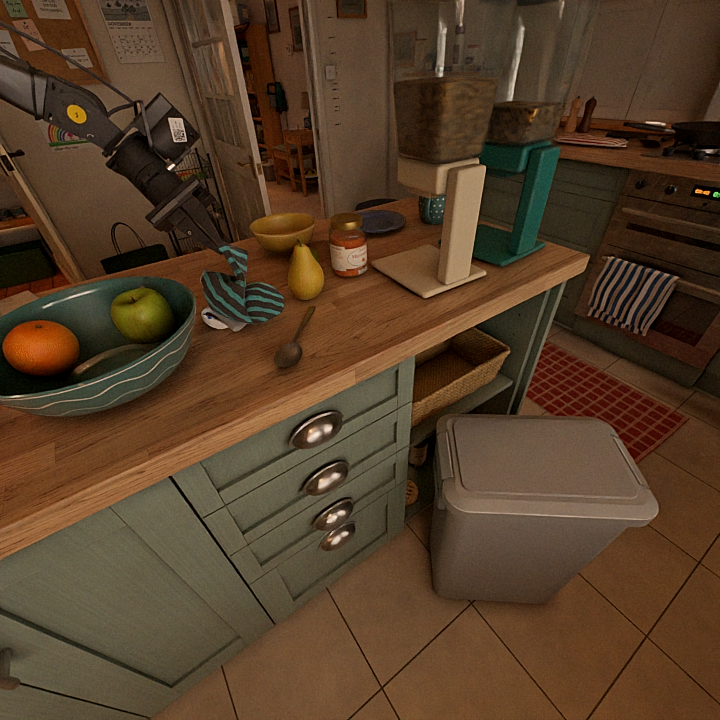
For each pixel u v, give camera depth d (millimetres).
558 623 1018
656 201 1487
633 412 1592
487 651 977
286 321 622
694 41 1668
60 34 1981
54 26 1955
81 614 519
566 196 1757
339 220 678
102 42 2088
